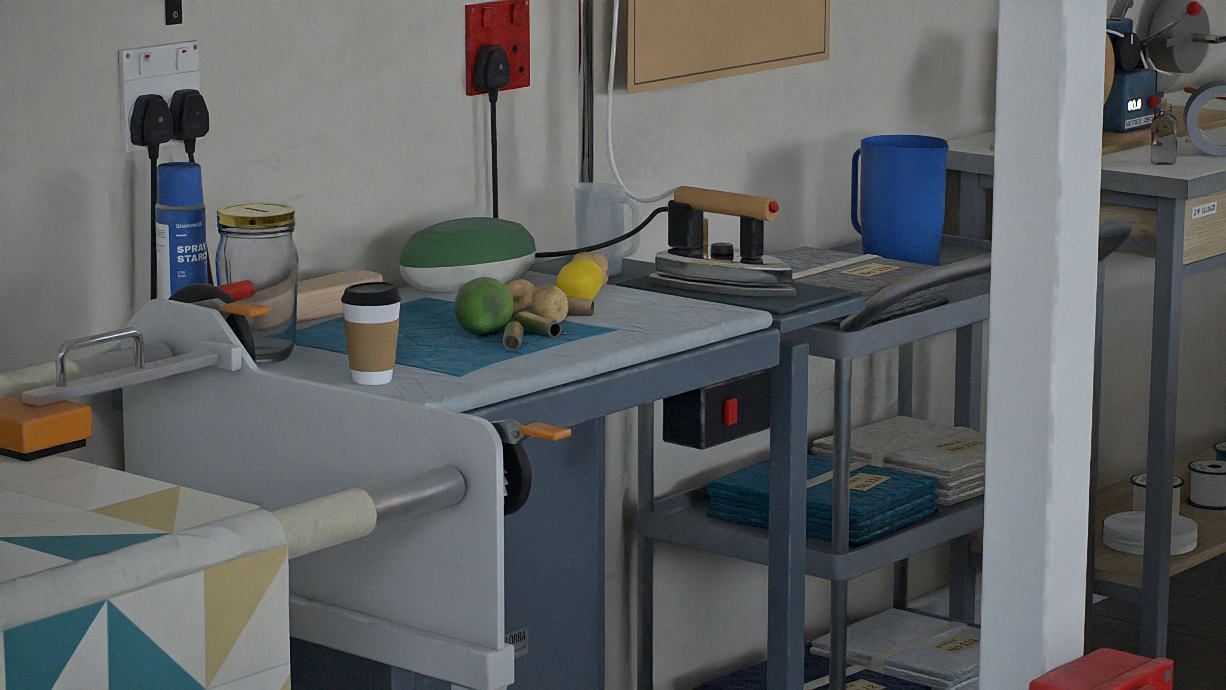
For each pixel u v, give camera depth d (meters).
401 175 4.032
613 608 4.510
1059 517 1.567
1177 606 5.550
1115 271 5.487
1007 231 1.545
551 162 4.260
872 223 4.590
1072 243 1.538
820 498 4.378
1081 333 1.557
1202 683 5.143
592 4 4.123
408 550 3.036
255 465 3.158
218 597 2.698
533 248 3.982
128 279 3.693
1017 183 1.537
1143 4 5.087
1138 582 4.876
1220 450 5.385
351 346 3.430
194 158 3.747
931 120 4.968
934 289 4.395
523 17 4.158
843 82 4.765
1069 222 1.533
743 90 4.573
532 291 3.785
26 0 3.514
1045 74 1.516
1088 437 1.577
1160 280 4.750
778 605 4.030
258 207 3.547
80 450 3.673
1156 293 4.758
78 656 2.582
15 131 3.529
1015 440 1.564
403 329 3.716
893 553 4.310
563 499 3.789
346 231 3.968
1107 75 4.901
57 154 3.581
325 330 3.710
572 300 3.786
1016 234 1.542
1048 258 1.533
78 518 2.740
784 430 3.974
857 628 4.799
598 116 4.323
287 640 2.771
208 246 3.786
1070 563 1.582
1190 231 4.764
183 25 3.702
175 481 3.242
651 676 4.496
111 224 3.660
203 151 3.757
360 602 3.093
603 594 4.267
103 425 3.696
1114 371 5.535
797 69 4.669
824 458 4.591
